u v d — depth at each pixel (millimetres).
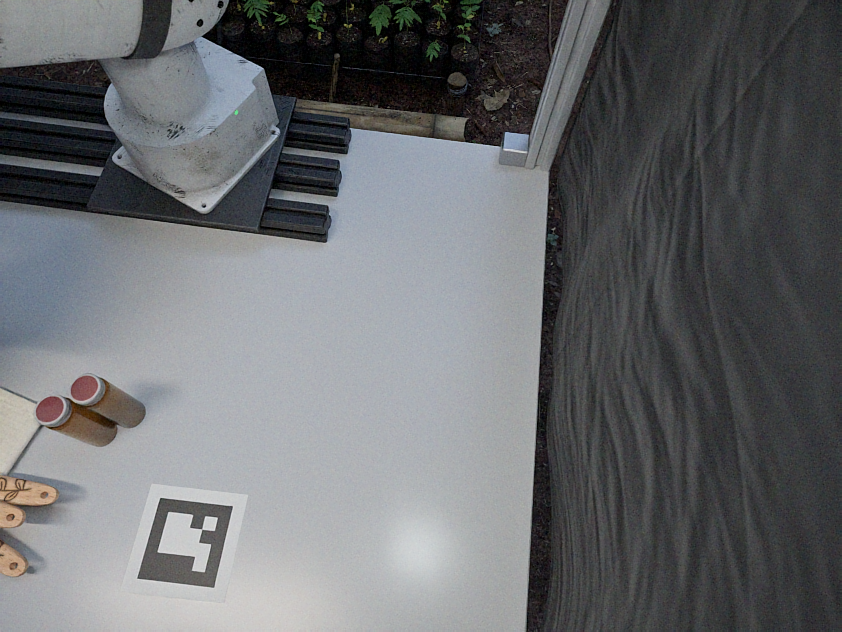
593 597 365
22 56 297
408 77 1891
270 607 471
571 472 452
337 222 623
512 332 577
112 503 500
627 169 421
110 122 530
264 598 473
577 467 436
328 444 526
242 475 513
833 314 175
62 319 568
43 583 473
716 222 250
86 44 316
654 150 355
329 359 559
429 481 515
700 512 246
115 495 502
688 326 266
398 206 634
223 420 532
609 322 389
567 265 587
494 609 475
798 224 192
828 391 176
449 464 522
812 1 202
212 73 557
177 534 491
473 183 650
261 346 563
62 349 555
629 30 442
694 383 260
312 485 511
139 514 497
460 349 568
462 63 1740
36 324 565
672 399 281
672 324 283
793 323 193
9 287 580
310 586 478
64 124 667
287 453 522
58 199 601
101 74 1900
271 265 600
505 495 512
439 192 643
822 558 169
